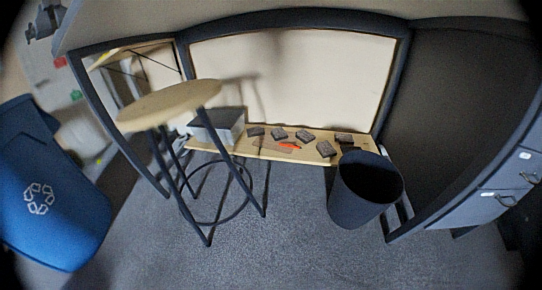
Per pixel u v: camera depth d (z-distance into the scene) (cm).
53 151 32.7
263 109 97.4
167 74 93.3
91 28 18.1
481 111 18.4
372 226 57.5
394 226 55.1
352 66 66.7
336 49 63.5
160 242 55.0
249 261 51.2
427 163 38.9
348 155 58.4
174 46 77.9
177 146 109.5
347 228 57.5
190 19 48.0
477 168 17.8
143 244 52.8
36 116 23.6
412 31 40.8
